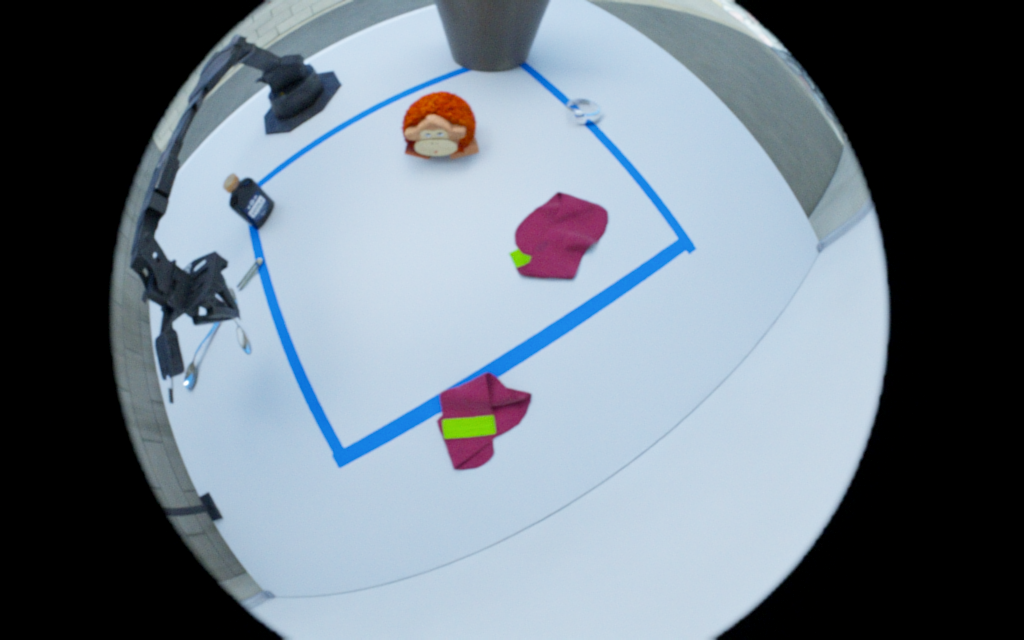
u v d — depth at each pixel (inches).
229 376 18.49
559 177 21.67
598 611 6.86
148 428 23.85
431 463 17.97
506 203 21.17
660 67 25.35
